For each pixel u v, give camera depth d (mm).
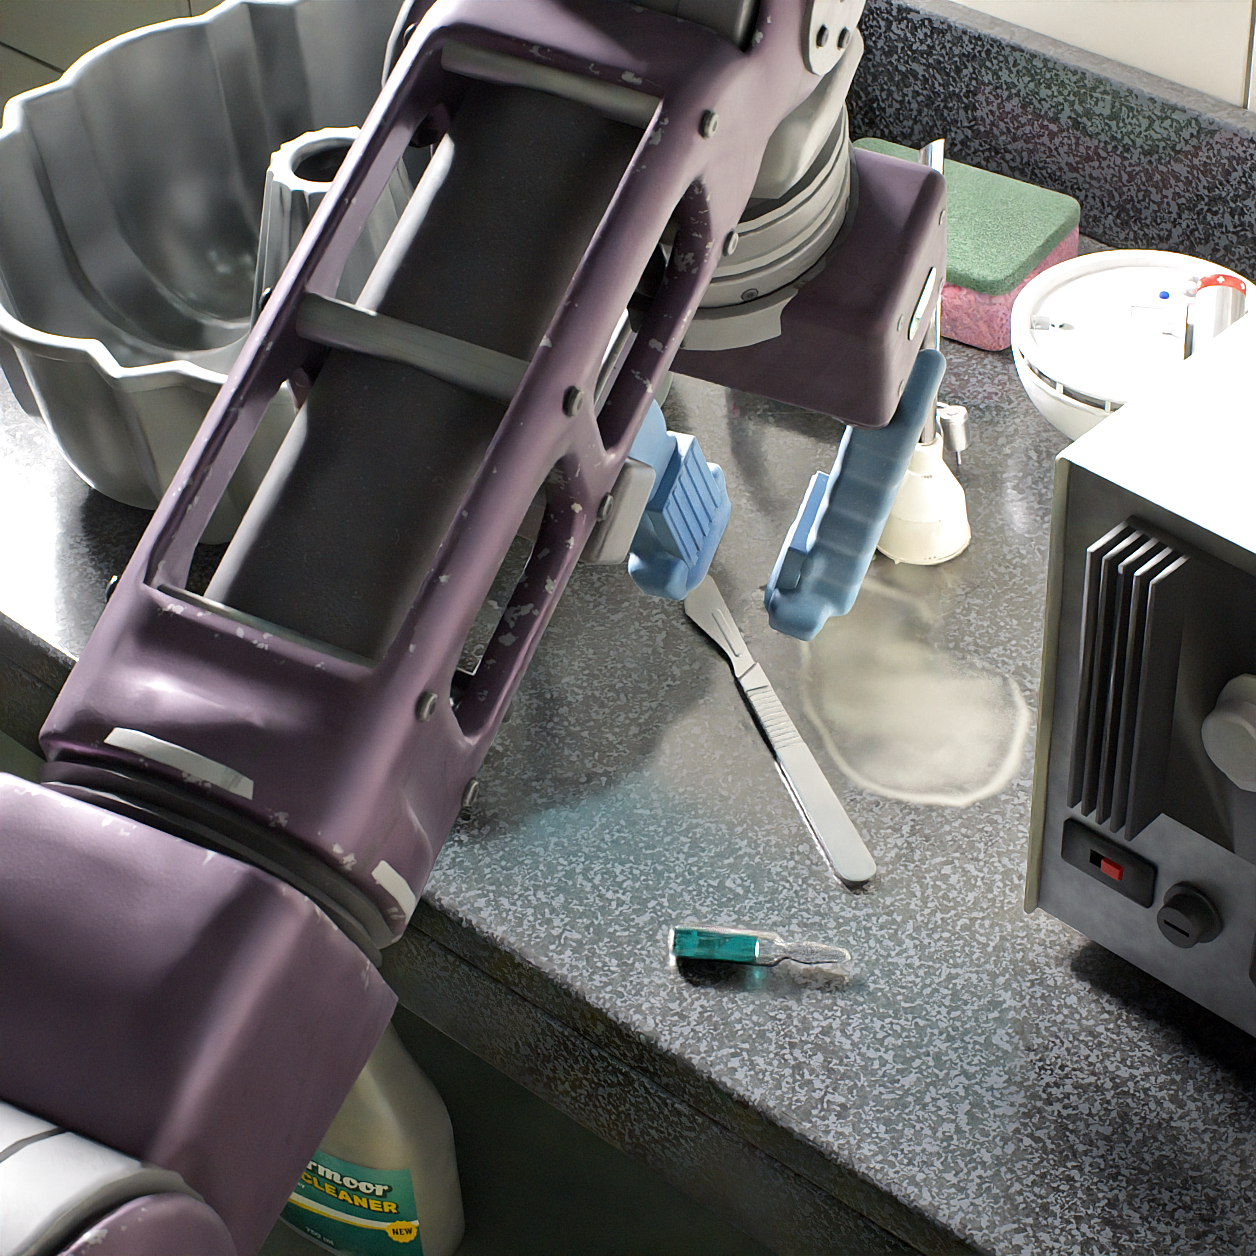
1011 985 782
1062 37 1045
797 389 653
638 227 507
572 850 830
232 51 1041
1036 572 918
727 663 890
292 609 488
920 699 873
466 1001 835
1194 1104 746
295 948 457
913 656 888
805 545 750
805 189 602
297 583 490
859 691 877
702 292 552
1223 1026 767
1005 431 977
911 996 781
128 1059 441
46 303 1004
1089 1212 721
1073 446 688
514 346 510
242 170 1060
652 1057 777
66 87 998
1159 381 708
